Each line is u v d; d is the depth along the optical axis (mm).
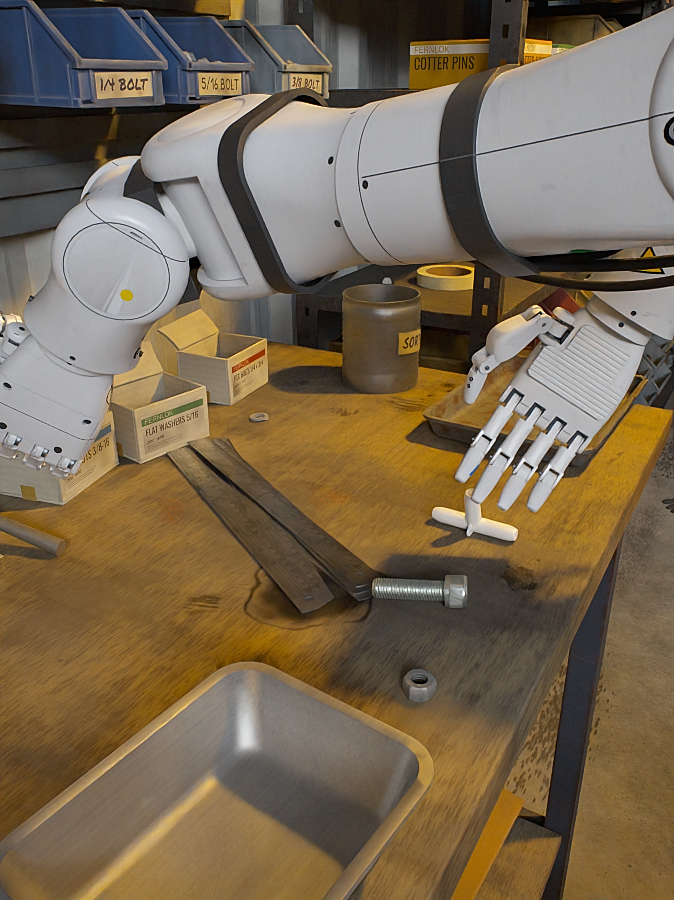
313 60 912
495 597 612
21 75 640
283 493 767
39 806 436
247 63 778
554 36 1594
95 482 790
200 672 535
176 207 458
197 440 866
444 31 1656
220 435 894
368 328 977
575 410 623
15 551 674
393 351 988
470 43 1057
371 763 423
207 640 566
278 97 422
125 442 832
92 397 539
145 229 437
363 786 428
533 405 637
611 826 1481
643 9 1649
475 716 497
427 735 483
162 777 423
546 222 322
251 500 750
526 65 330
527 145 313
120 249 442
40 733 485
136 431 812
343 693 516
